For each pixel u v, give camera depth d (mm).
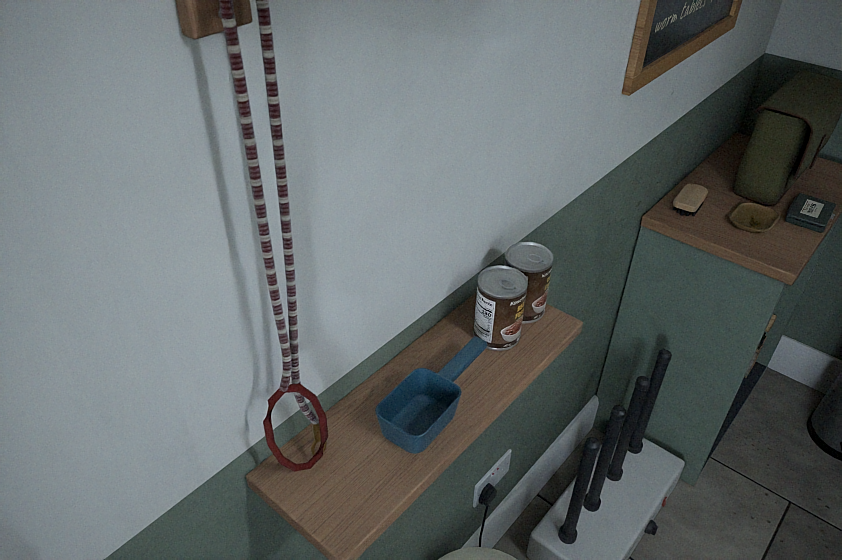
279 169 611
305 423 915
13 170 483
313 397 783
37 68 467
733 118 2008
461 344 1047
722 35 1597
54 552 665
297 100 662
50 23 461
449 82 841
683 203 1669
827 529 1924
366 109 744
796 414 2258
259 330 762
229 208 653
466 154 943
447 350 1037
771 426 2217
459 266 1067
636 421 1747
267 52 546
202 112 584
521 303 993
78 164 518
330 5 643
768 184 1706
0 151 471
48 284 541
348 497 832
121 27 499
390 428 867
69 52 479
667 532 1912
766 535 1907
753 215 1679
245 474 858
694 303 1723
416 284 988
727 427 2136
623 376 2008
